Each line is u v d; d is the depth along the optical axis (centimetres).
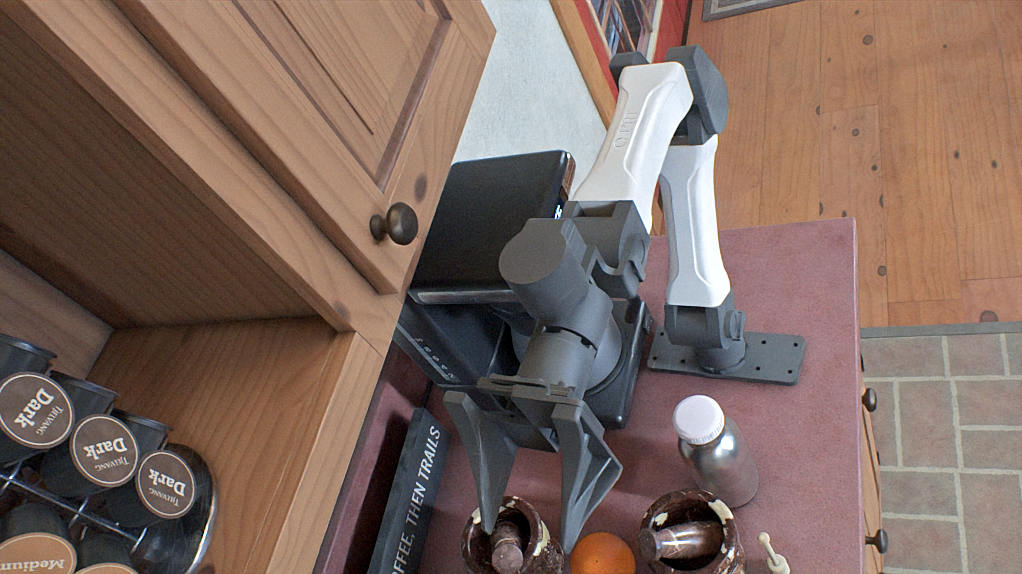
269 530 55.4
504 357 110.4
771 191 238.4
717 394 104.1
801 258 110.9
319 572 101.2
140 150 52.7
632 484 101.7
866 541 112.7
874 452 152.5
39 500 53.8
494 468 65.7
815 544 88.6
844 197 226.4
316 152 57.6
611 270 67.4
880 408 187.7
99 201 59.1
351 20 62.3
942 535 167.0
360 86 62.8
